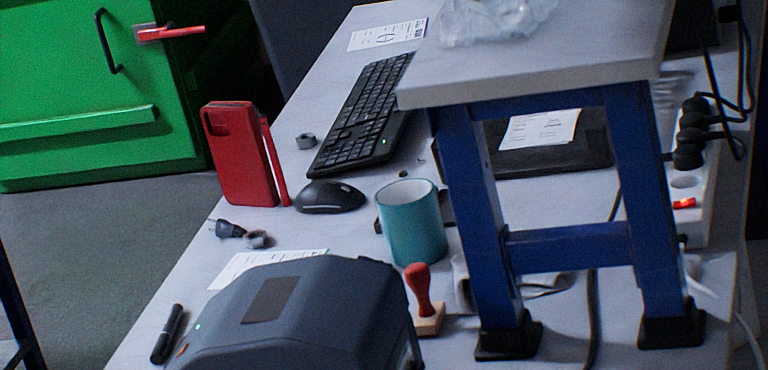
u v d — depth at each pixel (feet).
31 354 13.106
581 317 6.554
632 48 5.761
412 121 8.858
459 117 6.063
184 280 7.786
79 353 13.617
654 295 6.155
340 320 5.960
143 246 15.253
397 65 9.419
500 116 6.042
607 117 5.902
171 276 7.862
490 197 6.198
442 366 6.483
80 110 16.528
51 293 14.828
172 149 16.424
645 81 5.878
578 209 7.417
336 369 5.794
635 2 6.171
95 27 16.066
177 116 16.242
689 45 8.727
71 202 16.697
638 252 6.097
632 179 5.977
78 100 16.483
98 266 15.102
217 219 8.116
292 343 5.812
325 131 9.045
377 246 7.593
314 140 8.890
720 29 8.818
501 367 6.366
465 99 5.916
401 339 6.215
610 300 6.617
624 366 6.152
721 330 6.208
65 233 16.004
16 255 15.818
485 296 6.361
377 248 7.575
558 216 7.404
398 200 7.425
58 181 17.137
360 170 8.438
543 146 8.101
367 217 7.905
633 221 6.048
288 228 8.019
